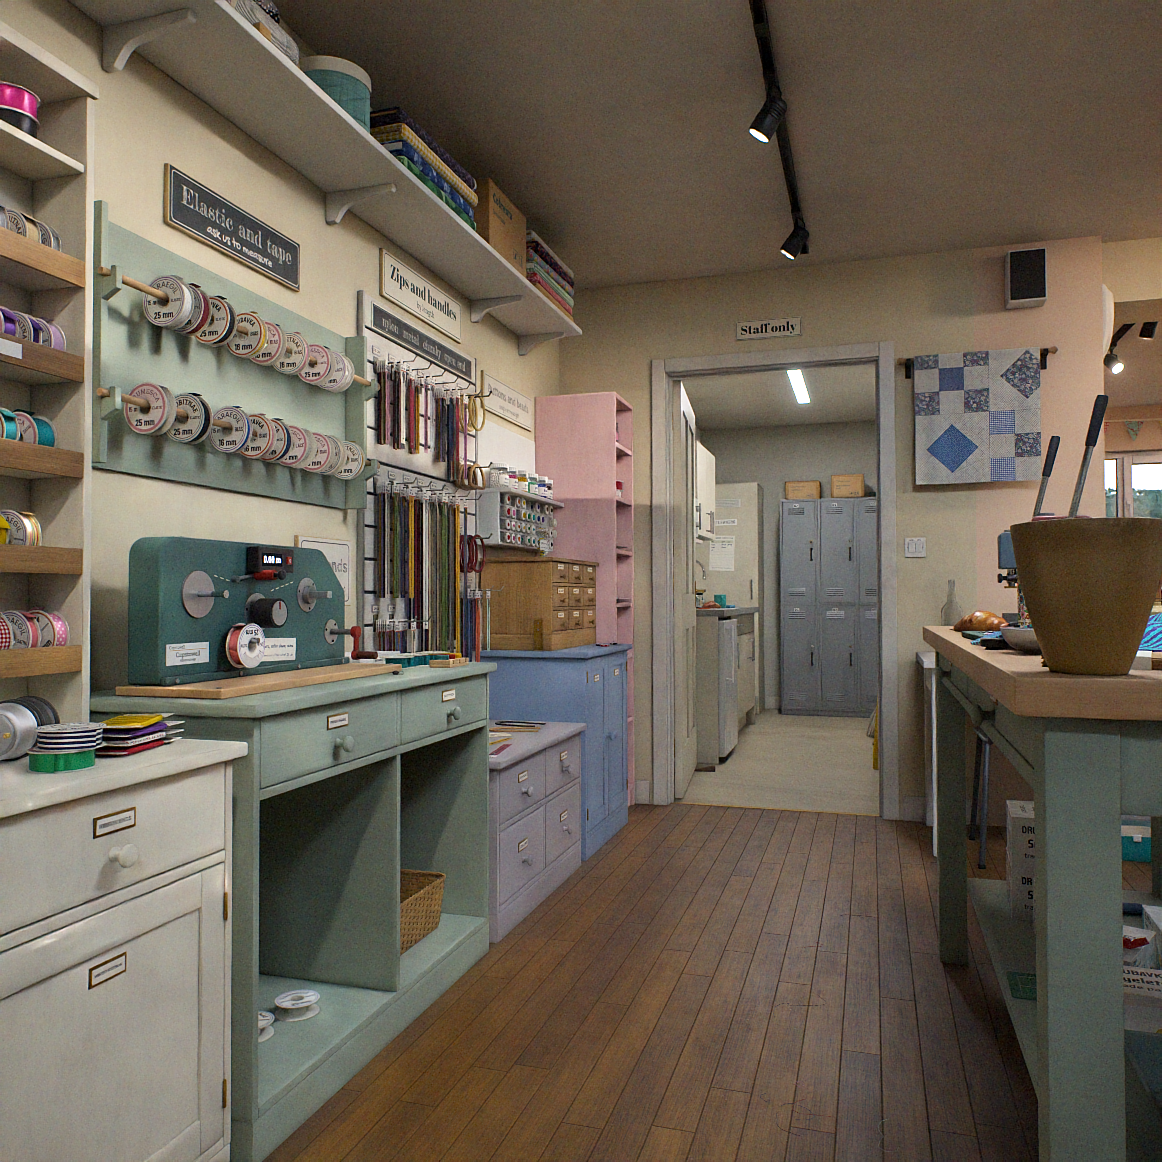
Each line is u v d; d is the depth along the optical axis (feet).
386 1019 6.828
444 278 11.187
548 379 14.917
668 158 10.786
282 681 6.173
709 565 26.562
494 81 9.170
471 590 11.376
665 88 9.304
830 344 14.166
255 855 5.397
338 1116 5.906
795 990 7.783
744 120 9.932
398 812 7.035
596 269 14.424
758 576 26.287
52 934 4.061
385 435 9.522
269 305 7.917
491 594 12.085
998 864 11.436
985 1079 6.339
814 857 11.764
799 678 25.896
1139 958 5.603
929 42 8.544
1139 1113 4.321
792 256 12.053
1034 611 3.298
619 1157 5.466
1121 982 3.120
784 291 14.384
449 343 11.404
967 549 13.542
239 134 7.620
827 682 25.673
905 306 13.858
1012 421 13.199
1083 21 8.237
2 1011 3.845
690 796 15.395
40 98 5.601
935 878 10.873
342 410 8.999
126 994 4.483
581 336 15.339
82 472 5.510
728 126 10.057
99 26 6.237
